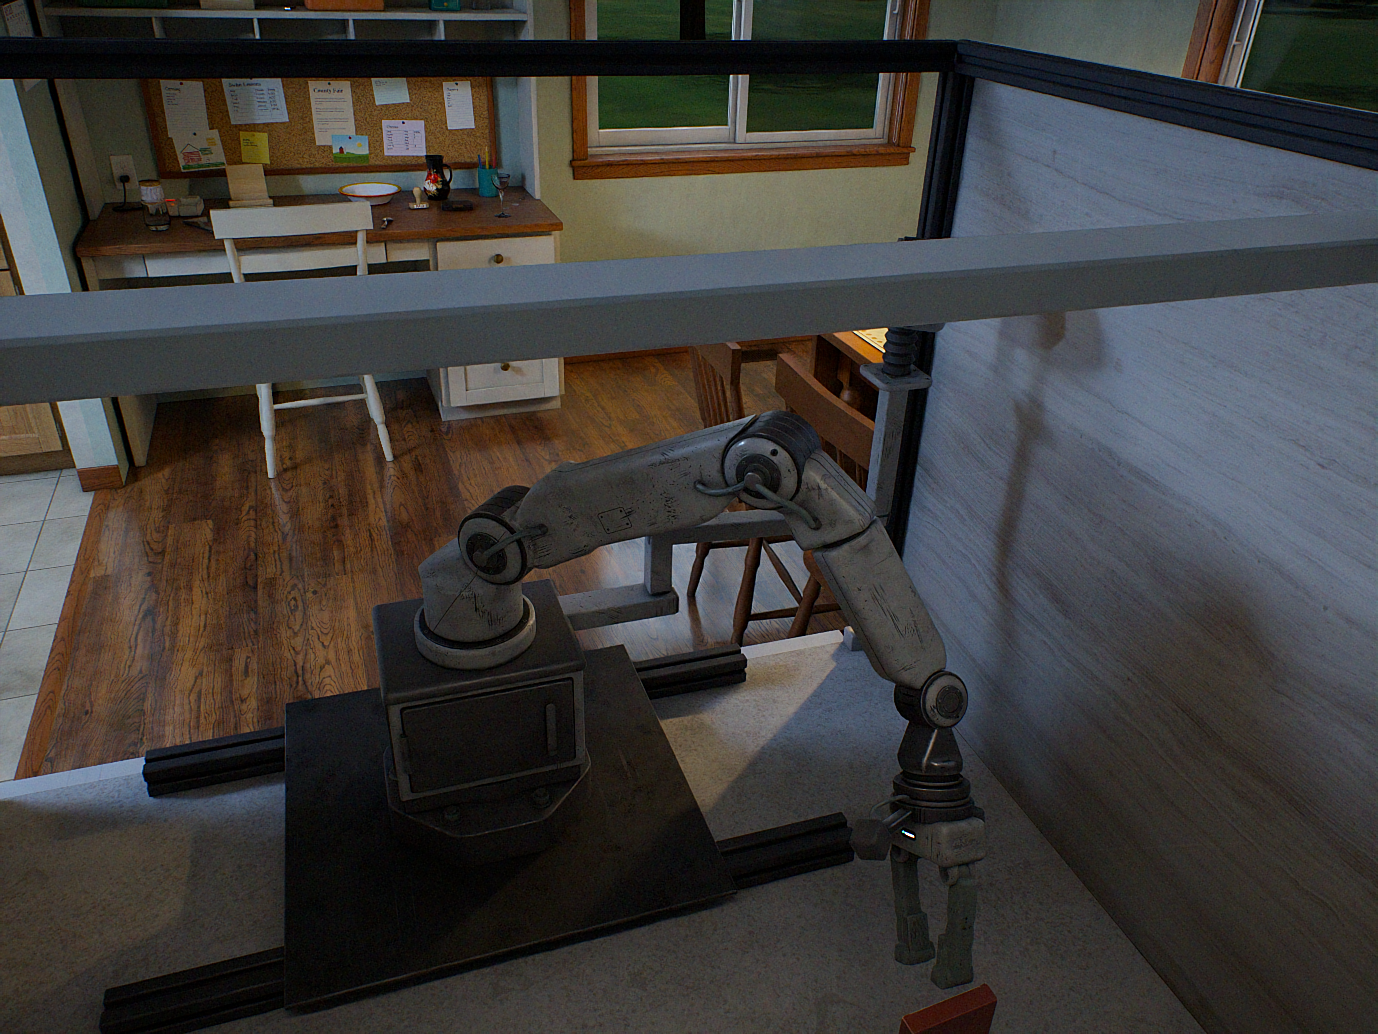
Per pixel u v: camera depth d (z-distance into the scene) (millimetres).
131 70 903
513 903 1058
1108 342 1009
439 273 289
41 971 1031
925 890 1147
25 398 242
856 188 4603
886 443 1130
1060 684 1153
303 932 1021
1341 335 775
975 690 1322
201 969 990
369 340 260
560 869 1097
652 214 4342
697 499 865
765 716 1391
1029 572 1180
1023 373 1142
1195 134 878
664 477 870
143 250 3225
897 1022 1008
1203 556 930
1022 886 1156
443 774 1072
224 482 3488
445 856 1097
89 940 1062
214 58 924
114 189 3645
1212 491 911
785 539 2939
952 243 334
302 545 3156
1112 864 1110
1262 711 891
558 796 1126
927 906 1128
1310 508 820
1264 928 923
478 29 3785
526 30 3644
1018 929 1106
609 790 1199
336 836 1128
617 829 1148
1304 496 823
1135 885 1079
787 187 4490
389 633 1090
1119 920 1112
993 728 1294
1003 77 1062
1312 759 850
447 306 265
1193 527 937
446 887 1073
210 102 3608
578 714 1097
